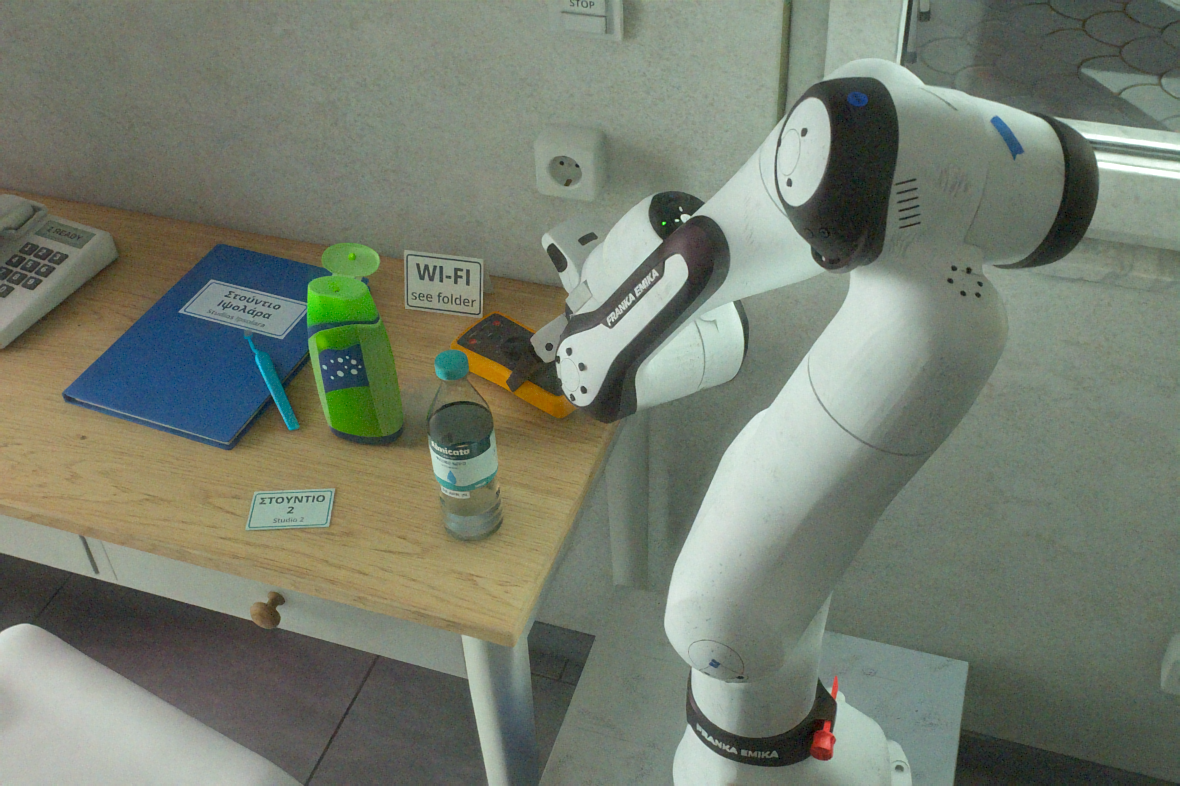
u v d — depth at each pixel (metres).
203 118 1.679
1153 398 1.470
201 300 1.636
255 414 1.491
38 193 1.876
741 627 0.951
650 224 1.175
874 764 1.200
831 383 0.878
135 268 1.719
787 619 0.959
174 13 1.587
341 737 2.066
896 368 0.839
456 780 1.999
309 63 1.567
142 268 1.718
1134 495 1.565
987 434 1.581
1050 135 0.859
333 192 1.685
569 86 1.466
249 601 1.419
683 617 0.970
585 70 1.446
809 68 1.389
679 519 1.861
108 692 1.573
